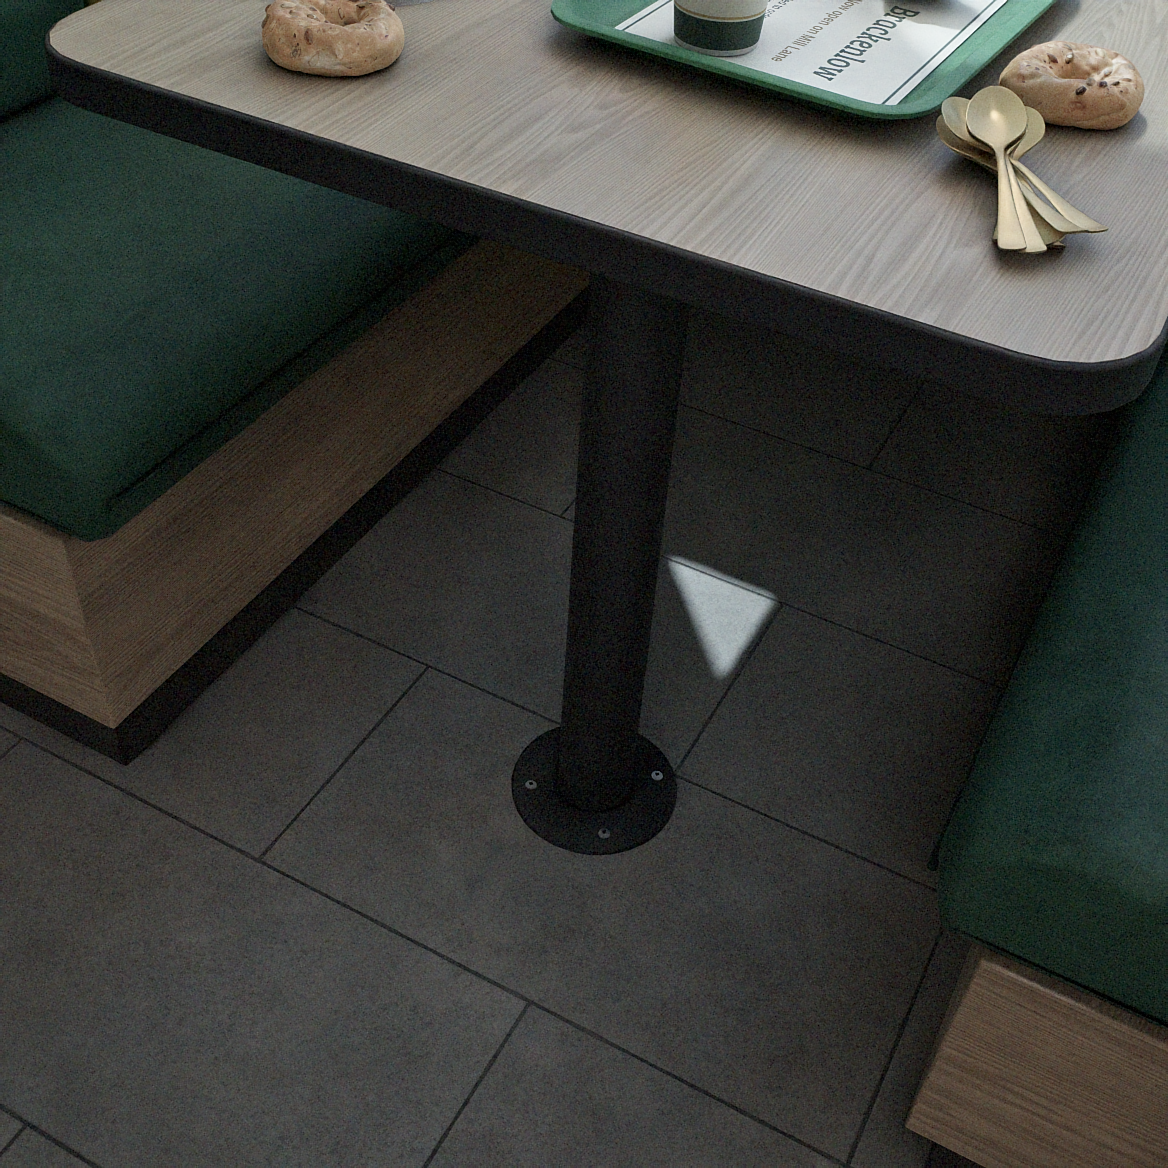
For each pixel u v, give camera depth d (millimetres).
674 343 1013
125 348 1134
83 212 1286
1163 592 969
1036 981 884
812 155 804
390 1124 1138
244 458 1329
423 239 1387
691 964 1262
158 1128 1125
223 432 1214
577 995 1233
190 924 1266
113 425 1092
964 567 1686
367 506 1649
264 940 1257
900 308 684
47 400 1076
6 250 1230
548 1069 1180
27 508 1129
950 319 679
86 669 1252
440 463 1782
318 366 1317
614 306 986
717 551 1684
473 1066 1179
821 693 1519
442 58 878
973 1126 1008
